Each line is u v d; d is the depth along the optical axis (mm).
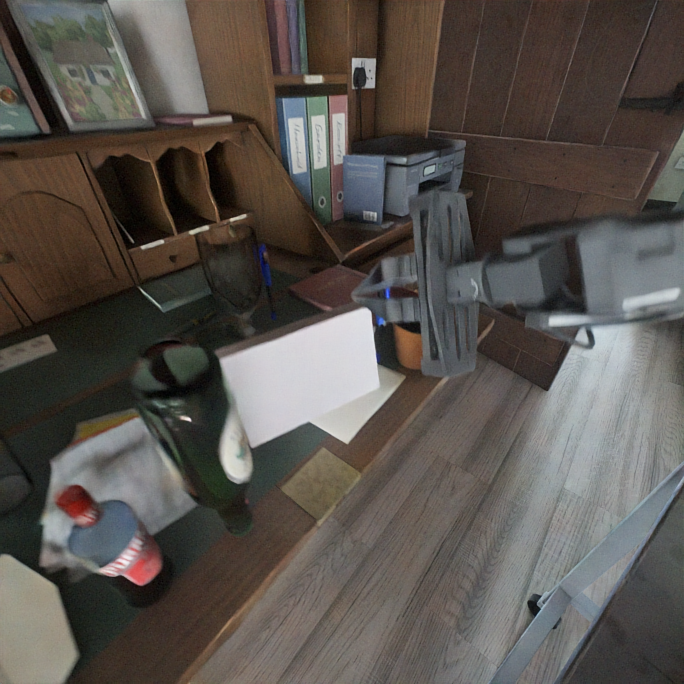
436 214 263
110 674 267
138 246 751
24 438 446
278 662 836
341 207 1110
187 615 294
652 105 929
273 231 930
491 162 1308
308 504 368
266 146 812
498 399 1497
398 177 1057
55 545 338
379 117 1438
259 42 750
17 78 553
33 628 287
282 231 907
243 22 751
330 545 1041
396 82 1331
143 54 814
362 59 1237
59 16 610
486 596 930
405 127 1391
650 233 170
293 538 341
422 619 894
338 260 830
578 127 1079
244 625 894
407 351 510
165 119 772
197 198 874
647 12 882
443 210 268
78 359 573
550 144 1135
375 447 424
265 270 590
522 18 1091
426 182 1286
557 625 843
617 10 923
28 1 580
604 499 1135
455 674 813
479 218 1459
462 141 1238
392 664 828
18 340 620
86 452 406
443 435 1353
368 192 1021
